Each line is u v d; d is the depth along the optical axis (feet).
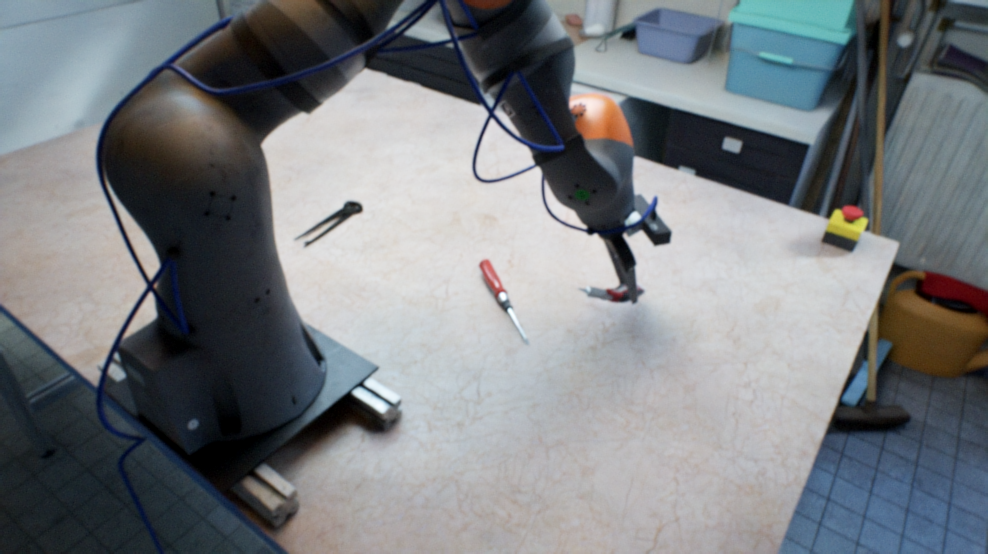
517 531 2.798
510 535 2.782
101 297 3.936
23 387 7.258
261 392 2.912
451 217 4.825
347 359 3.381
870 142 8.026
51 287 3.993
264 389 2.917
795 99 6.906
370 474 3.001
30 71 8.656
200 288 2.516
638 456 3.142
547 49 2.769
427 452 3.113
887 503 6.481
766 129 6.758
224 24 2.545
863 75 6.383
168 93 2.406
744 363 3.691
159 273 2.335
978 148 7.099
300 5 2.380
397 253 4.427
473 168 2.921
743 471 3.095
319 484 2.947
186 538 5.897
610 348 3.748
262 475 2.820
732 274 4.381
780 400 3.472
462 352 3.674
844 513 6.370
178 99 2.376
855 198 8.363
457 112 6.392
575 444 3.185
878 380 7.873
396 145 5.754
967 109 6.970
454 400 3.384
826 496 6.520
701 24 8.337
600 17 8.790
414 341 3.732
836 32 6.317
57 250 4.303
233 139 2.359
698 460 3.136
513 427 3.255
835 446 7.034
